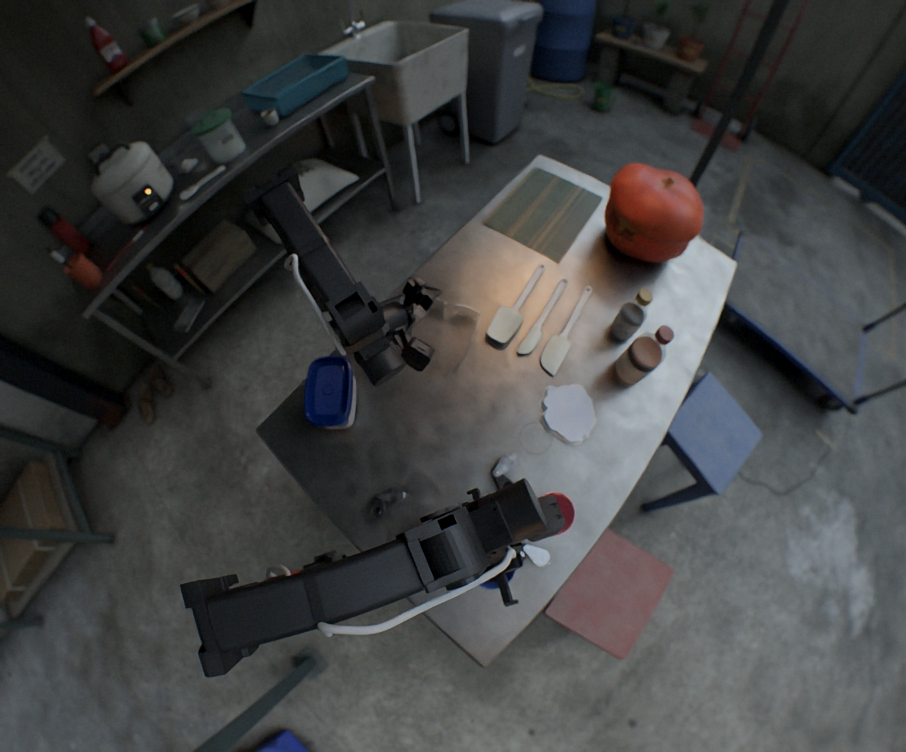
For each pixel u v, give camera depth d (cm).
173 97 117.1
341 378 71.0
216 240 154.0
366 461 71.0
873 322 79.7
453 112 202.8
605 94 191.1
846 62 81.7
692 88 188.9
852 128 102.8
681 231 57.3
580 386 65.8
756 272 113.2
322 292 48.4
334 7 131.5
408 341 58.7
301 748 94.9
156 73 105.3
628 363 58.7
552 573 54.0
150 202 106.9
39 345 134.7
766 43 56.0
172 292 159.9
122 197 100.0
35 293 121.3
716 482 71.5
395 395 75.4
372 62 125.5
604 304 72.5
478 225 89.4
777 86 132.3
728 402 78.5
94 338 157.9
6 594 119.1
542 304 76.1
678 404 59.5
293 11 121.8
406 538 28.3
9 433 134.9
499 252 84.4
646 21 174.8
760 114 157.3
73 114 93.1
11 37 60.6
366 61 127.0
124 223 120.5
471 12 134.8
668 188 58.6
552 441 64.0
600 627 66.3
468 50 155.0
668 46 177.9
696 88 186.2
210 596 25.6
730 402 78.3
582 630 67.3
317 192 160.4
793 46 104.4
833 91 100.5
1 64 63.7
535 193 89.9
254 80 136.0
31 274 115.6
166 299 166.8
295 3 119.3
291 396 80.8
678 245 61.8
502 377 71.7
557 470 61.5
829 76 96.8
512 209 89.0
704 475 73.5
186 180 120.4
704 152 104.8
